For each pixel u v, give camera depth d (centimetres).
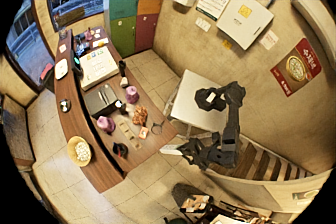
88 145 29.1
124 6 98.0
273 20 50.0
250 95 111.8
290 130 71.7
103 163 30.8
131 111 60.2
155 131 58.7
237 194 78.9
